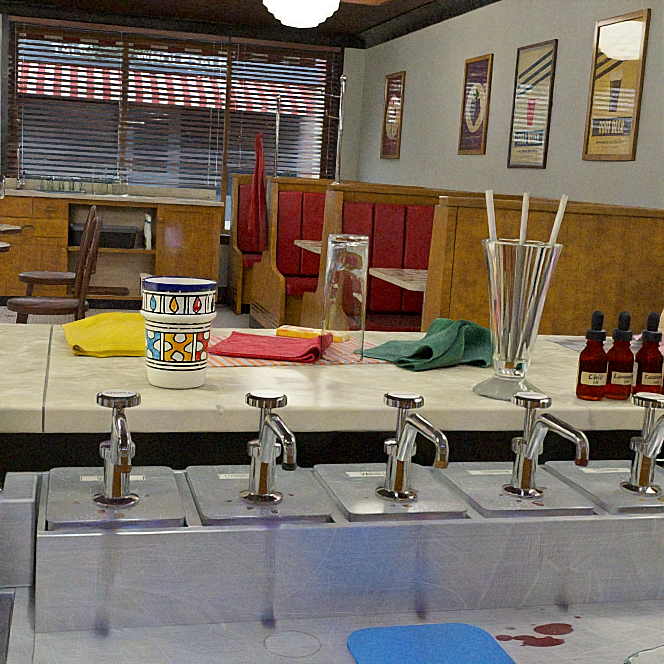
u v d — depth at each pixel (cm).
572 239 379.5
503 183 589.2
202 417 103.0
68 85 814.9
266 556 88.1
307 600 89.8
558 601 96.3
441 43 693.1
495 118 602.2
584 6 499.9
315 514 90.0
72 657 80.3
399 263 534.7
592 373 116.9
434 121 703.4
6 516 91.0
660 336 119.2
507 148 584.8
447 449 84.9
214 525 88.0
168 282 114.4
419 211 534.6
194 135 843.4
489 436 146.9
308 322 573.9
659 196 432.9
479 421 110.9
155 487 94.6
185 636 85.1
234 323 775.5
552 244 112.8
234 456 137.8
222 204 807.0
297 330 147.1
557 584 96.0
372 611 91.5
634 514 97.9
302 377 120.6
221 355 130.1
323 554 89.4
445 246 367.5
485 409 110.9
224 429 103.8
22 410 98.4
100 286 837.4
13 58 801.5
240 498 92.4
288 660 82.1
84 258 529.5
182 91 834.9
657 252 389.5
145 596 85.9
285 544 88.3
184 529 86.2
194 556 86.4
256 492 92.1
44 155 819.5
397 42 787.2
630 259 387.1
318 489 99.5
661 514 98.4
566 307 383.8
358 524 90.2
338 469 104.1
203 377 112.0
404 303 537.8
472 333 138.6
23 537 91.7
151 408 101.6
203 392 109.3
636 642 89.4
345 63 870.0
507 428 111.9
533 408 96.9
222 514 88.5
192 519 88.9
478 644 86.0
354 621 90.0
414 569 91.9
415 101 743.2
